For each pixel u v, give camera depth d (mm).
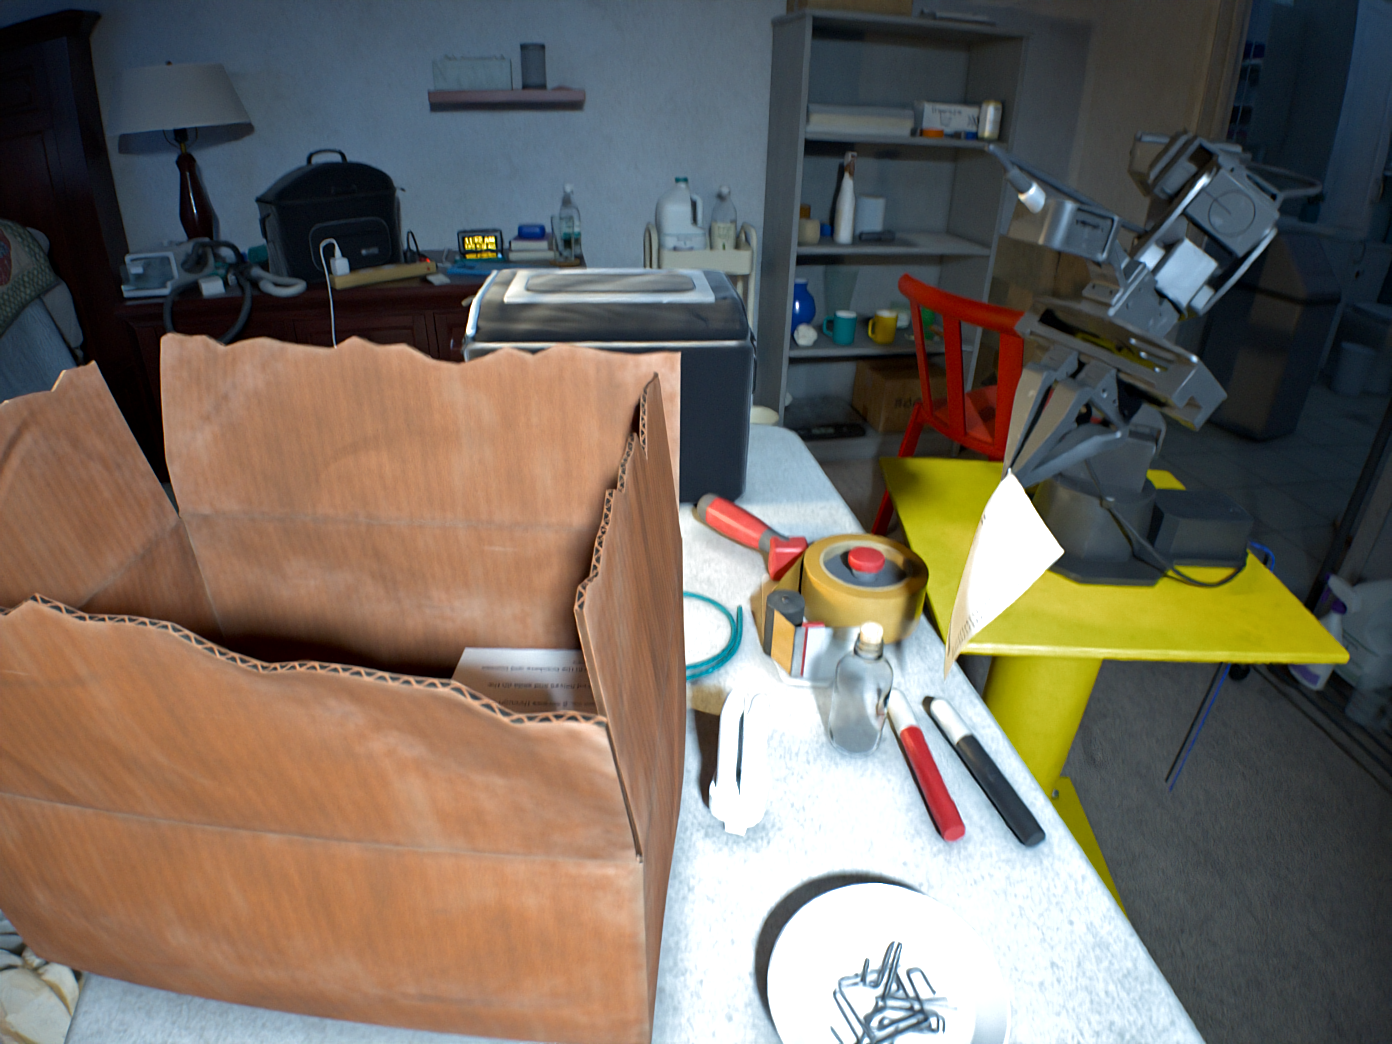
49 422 413
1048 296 2928
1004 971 399
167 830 289
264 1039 350
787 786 516
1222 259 3209
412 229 2430
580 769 220
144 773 265
